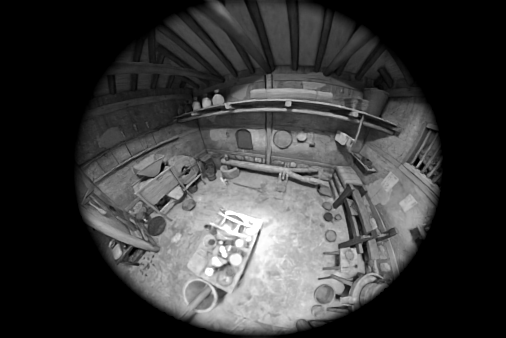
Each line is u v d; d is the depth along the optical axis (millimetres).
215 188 2253
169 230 1178
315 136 1795
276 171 2075
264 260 949
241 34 338
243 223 885
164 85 1196
